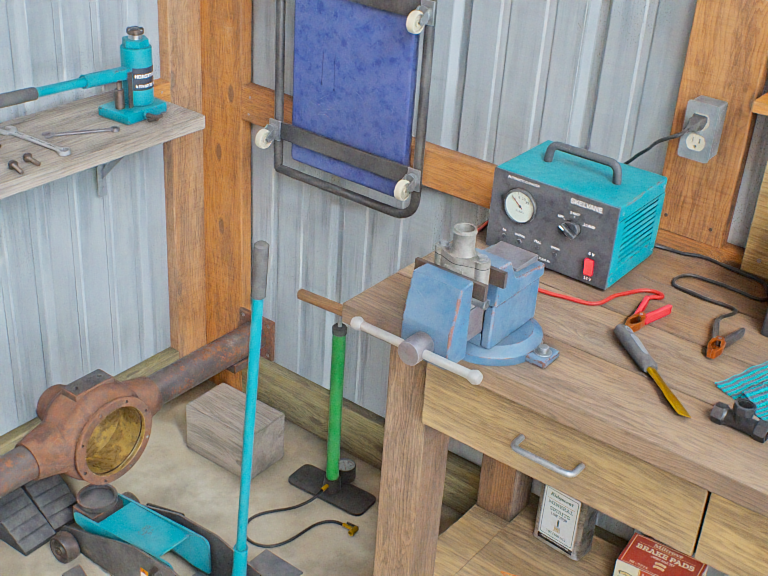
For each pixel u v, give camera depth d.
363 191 2.614
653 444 1.559
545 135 2.249
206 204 2.926
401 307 1.845
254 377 2.008
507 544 2.380
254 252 1.872
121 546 2.403
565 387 1.666
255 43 2.658
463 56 2.326
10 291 2.564
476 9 2.243
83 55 2.496
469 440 1.861
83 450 2.323
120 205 2.747
